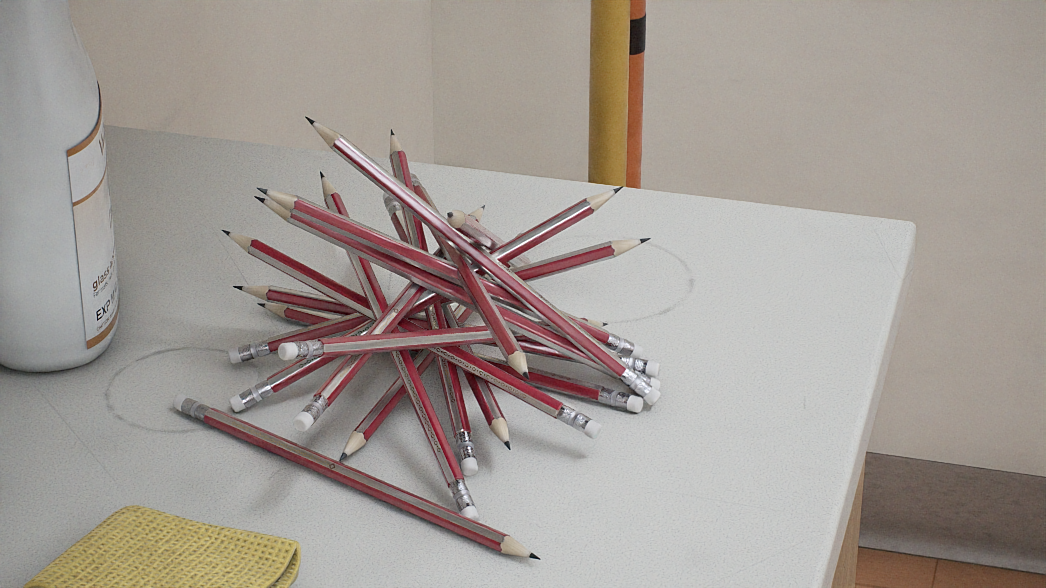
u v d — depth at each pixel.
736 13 2.215
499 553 0.962
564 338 1.051
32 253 1.043
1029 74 2.172
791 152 2.268
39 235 1.039
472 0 2.276
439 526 0.978
